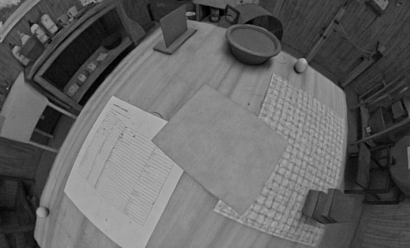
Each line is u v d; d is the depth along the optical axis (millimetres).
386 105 849
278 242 226
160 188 280
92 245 218
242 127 316
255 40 345
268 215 249
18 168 748
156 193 276
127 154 307
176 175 290
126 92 371
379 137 758
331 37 1092
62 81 1167
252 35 357
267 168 282
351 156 1033
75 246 207
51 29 641
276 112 333
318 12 944
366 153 752
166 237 242
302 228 228
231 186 271
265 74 384
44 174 1036
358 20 610
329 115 329
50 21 576
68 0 634
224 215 255
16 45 374
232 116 330
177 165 298
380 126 718
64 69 1119
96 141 319
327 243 747
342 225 788
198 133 318
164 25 338
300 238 219
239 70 388
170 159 302
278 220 243
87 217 246
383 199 543
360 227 679
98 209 257
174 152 303
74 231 226
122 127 331
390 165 419
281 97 349
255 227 241
